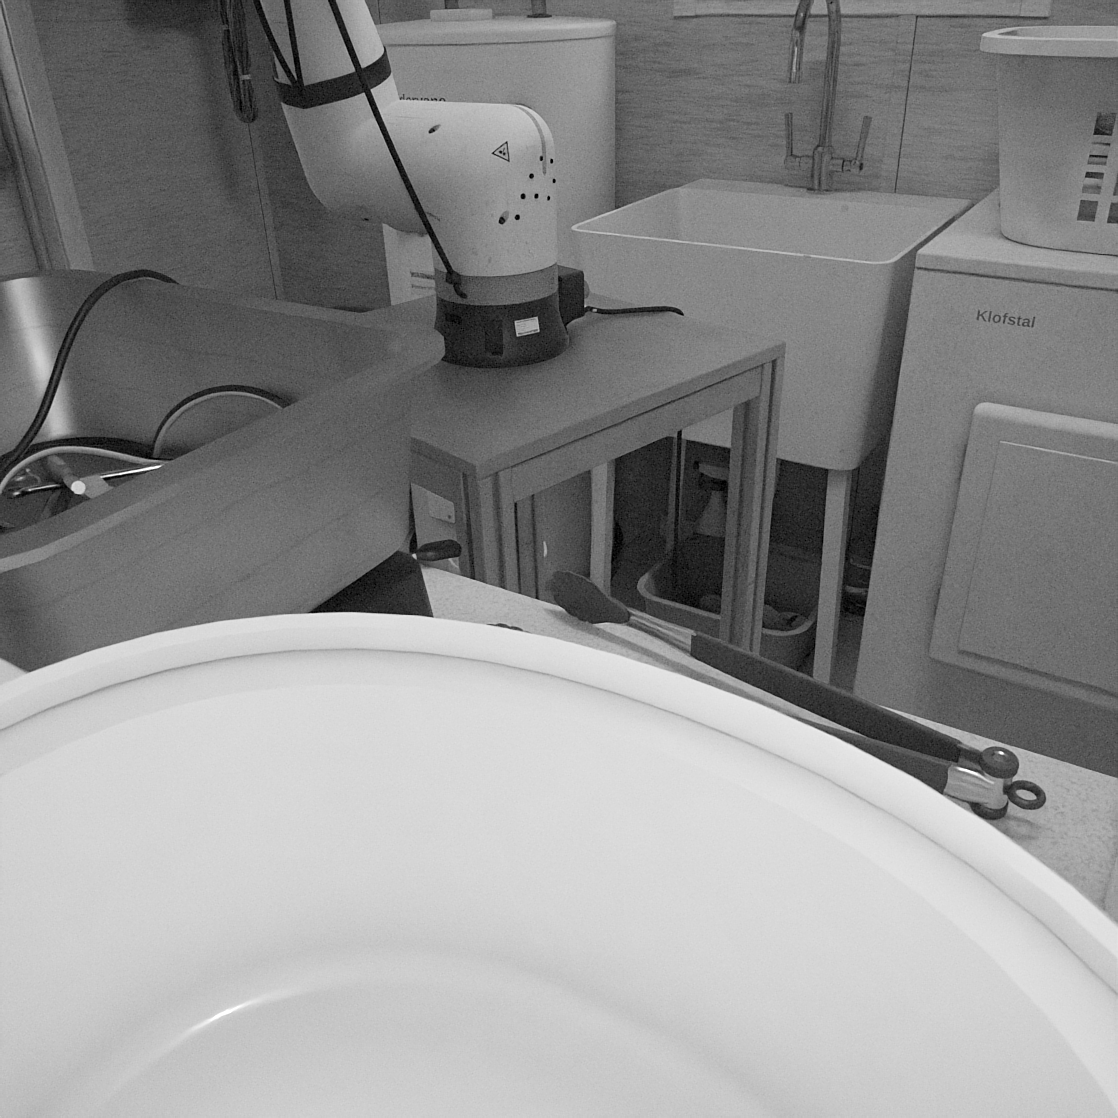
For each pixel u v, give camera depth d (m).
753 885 0.242
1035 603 1.356
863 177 1.927
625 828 0.262
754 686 0.519
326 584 0.451
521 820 0.279
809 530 2.328
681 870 0.256
